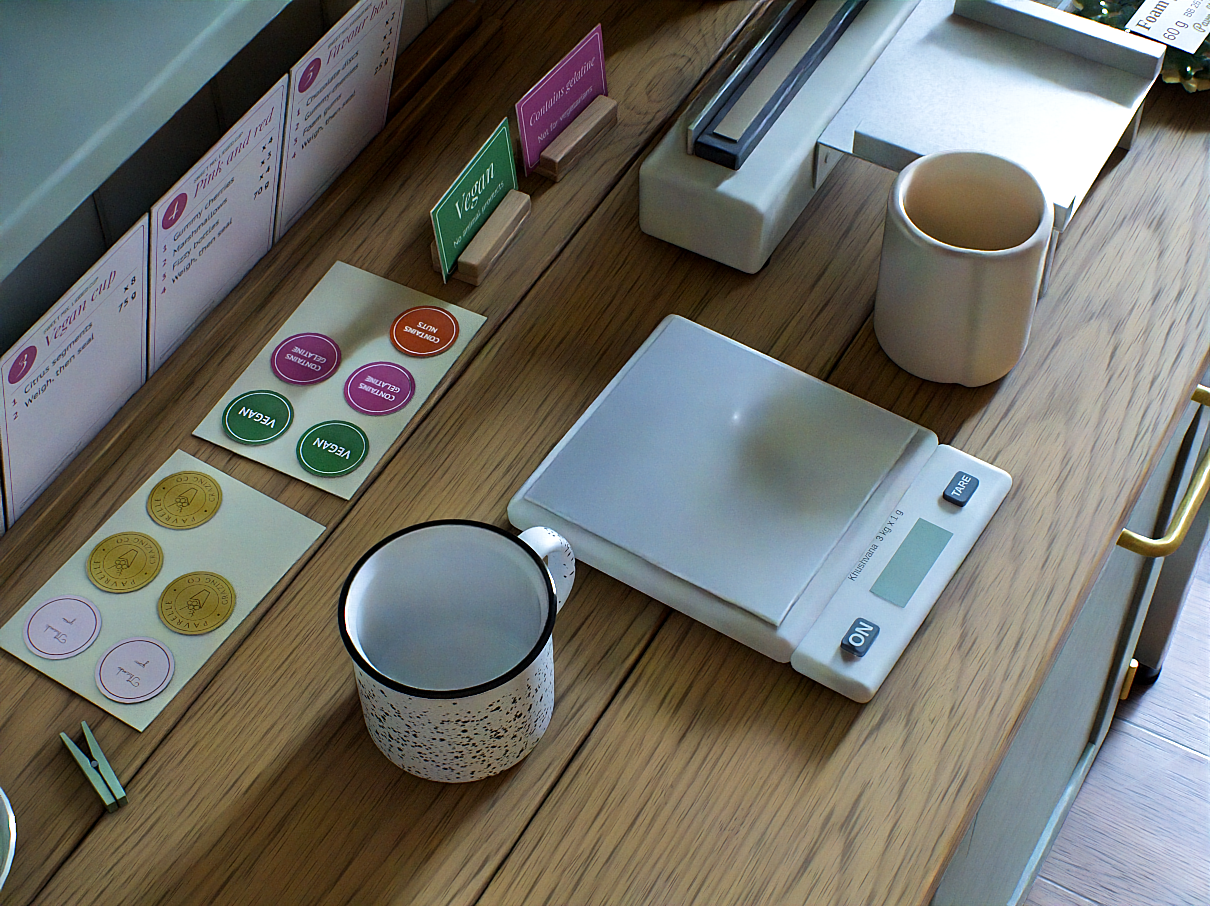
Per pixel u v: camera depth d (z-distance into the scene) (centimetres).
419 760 89.9
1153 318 108.5
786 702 94.0
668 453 99.8
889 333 105.0
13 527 98.9
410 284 110.6
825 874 88.5
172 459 103.1
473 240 110.4
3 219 67.6
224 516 100.8
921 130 109.8
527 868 88.8
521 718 89.1
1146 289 109.8
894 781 91.3
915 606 95.1
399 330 108.3
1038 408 104.7
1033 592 97.6
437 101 118.7
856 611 95.0
